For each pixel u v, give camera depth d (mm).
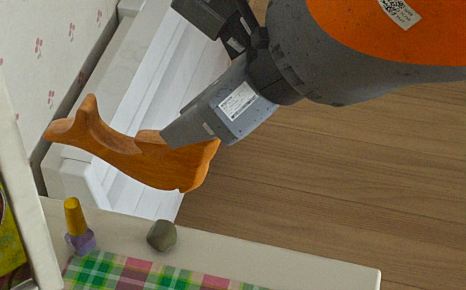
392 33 414
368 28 422
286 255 733
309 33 459
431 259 1622
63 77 1032
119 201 1043
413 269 1604
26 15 892
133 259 726
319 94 490
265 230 1671
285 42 478
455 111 1924
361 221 1689
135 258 726
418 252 1633
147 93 1113
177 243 742
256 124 539
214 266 724
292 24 469
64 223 758
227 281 709
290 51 477
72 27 1030
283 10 477
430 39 406
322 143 1848
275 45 487
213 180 1768
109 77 1066
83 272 716
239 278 715
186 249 737
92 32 1105
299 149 1835
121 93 1044
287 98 536
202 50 1332
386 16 407
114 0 1169
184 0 533
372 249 1638
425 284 1580
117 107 1026
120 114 1033
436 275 1595
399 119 1904
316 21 451
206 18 532
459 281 1585
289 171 1787
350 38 436
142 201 1123
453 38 400
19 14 875
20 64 900
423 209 1712
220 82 540
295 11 466
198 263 726
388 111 1924
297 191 1746
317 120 1901
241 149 1834
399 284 1579
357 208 1713
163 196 1223
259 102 538
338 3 432
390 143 1849
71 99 1074
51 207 772
